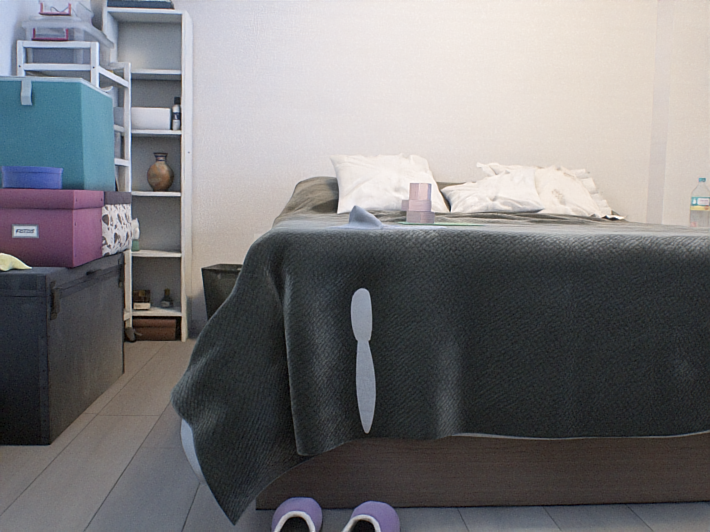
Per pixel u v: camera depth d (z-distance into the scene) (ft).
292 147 10.814
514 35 10.893
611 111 11.124
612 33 11.002
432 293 4.651
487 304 4.746
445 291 4.682
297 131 10.795
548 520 4.752
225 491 4.383
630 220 11.324
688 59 10.601
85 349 6.877
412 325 4.639
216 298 10.131
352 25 10.698
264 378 4.492
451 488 4.899
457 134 10.981
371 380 4.765
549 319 4.716
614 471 4.978
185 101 9.985
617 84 11.089
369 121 10.861
